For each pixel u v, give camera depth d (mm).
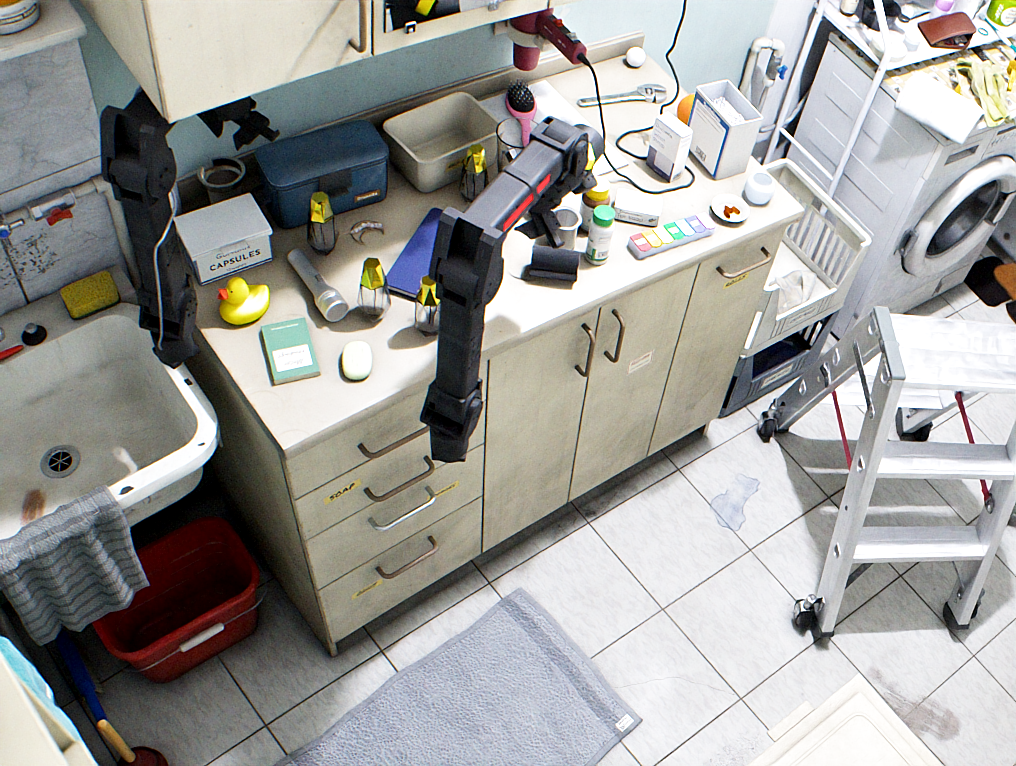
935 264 3114
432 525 2082
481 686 2319
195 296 1436
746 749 2517
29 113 1248
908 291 3227
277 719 2110
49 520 1359
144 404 1663
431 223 1764
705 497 2787
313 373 1559
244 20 1092
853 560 2537
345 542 1870
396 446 1700
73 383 1568
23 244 1400
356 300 1657
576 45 1761
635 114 2108
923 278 3230
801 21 2573
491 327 1739
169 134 1485
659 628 2568
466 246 1305
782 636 2692
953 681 2833
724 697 2555
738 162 2103
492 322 1744
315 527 1754
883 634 2813
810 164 2875
